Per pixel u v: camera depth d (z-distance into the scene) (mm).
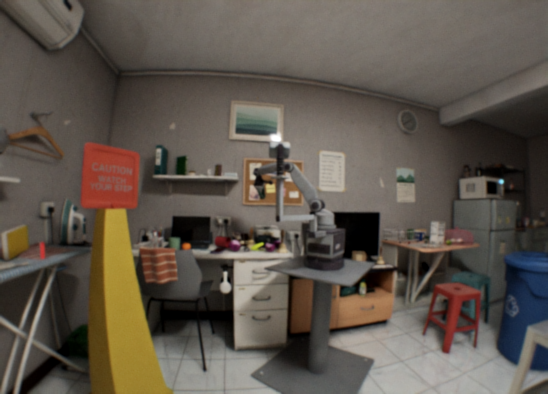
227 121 2022
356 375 1188
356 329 1781
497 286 1874
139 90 1888
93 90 1499
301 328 1673
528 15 831
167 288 1273
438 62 1577
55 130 1143
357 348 1499
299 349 1509
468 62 1477
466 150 2516
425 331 1555
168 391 884
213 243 1847
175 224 1773
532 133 2575
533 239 2127
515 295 1075
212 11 1251
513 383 605
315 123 2158
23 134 832
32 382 794
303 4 1193
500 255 1877
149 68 1856
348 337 1662
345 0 1127
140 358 803
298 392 1077
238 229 2030
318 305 1240
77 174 1420
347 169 2207
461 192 2323
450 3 974
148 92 1903
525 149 2822
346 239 2005
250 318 1483
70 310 1271
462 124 2515
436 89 2013
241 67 1944
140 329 834
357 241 2023
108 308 729
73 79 1236
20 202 903
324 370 1245
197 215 1973
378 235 2061
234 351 1489
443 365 1159
